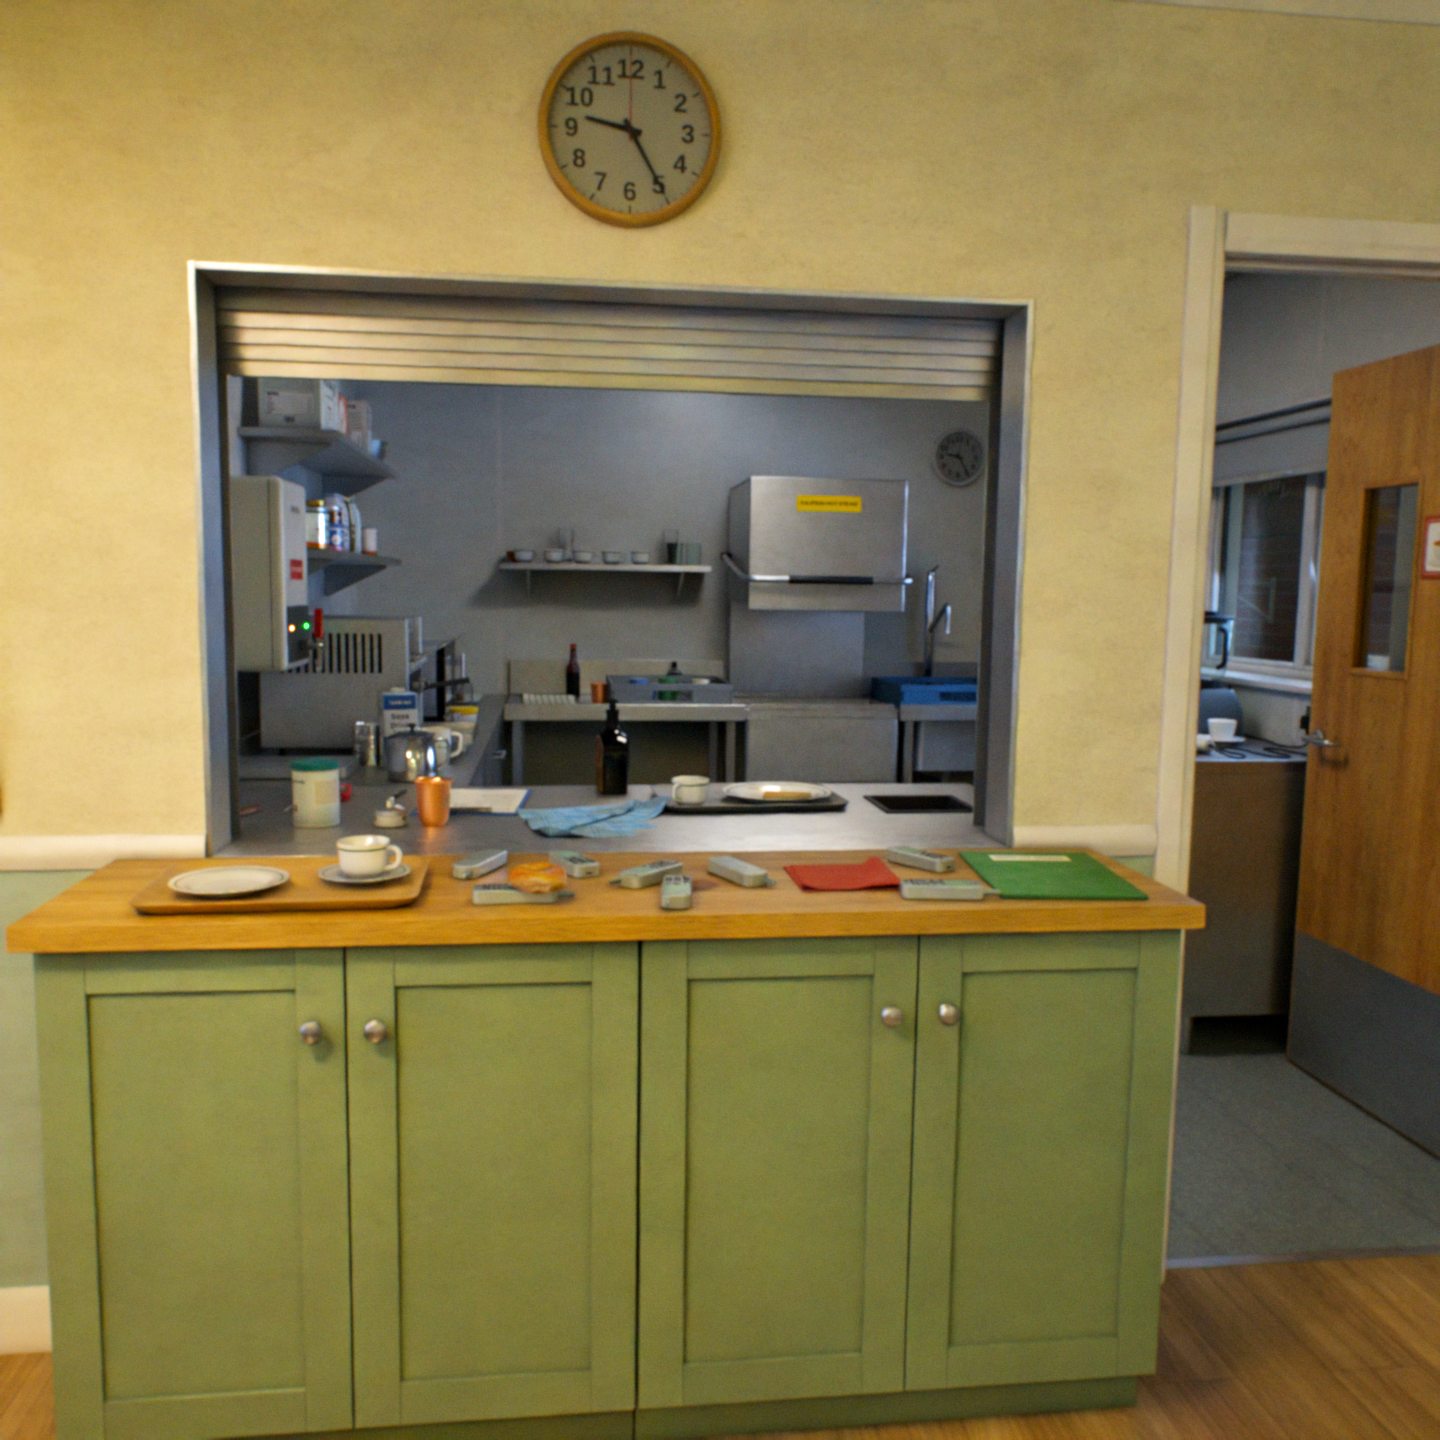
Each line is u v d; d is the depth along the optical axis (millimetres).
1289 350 4209
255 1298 1925
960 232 2302
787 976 1966
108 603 2190
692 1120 1981
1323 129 2365
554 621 5650
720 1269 2016
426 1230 1947
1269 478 4447
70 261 2119
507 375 2411
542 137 2162
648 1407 2019
